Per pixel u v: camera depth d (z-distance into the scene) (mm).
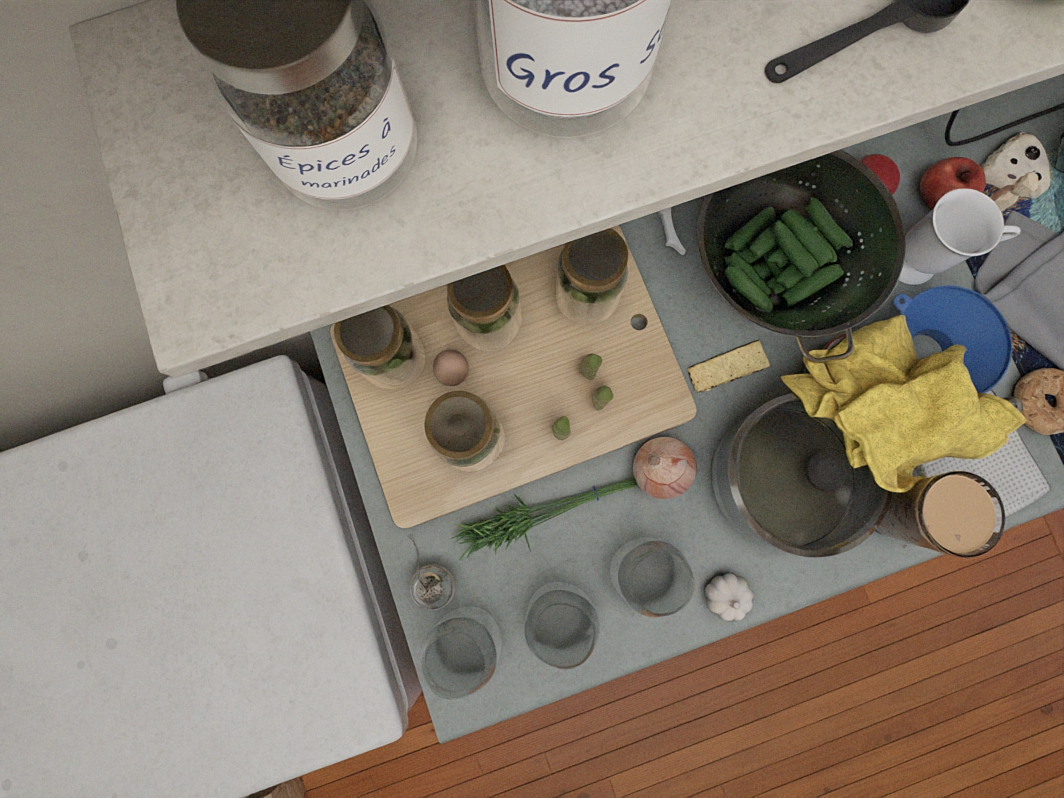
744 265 837
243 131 323
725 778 1569
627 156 394
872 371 774
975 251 790
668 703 1597
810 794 1561
